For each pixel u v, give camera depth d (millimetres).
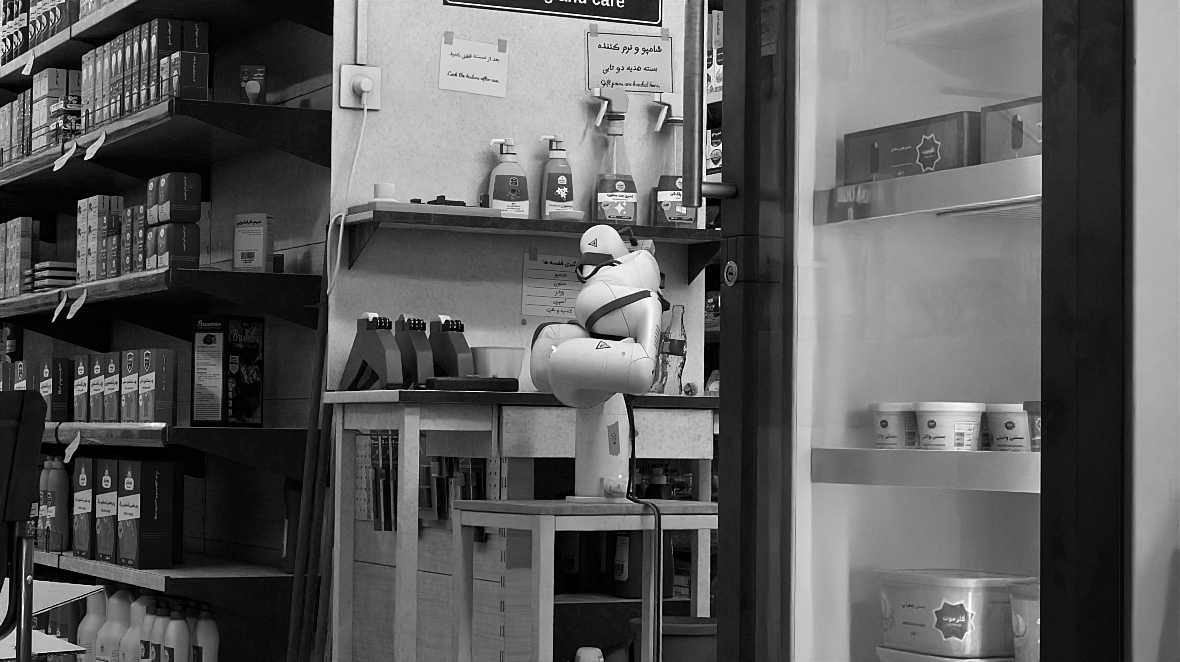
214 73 6602
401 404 4283
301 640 5826
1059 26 2072
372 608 5410
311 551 5442
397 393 4249
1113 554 2046
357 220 4512
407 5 4701
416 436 4276
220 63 6555
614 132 4835
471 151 4753
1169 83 2092
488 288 4760
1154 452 2070
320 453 5461
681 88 4976
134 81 5950
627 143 4914
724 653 2558
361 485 5483
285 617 5615
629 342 4147
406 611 4256
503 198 4705
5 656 3784
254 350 6015
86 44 6540
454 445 4503
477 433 4409
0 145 7285
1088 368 2041
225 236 6467
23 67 6972
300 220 5928
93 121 6300
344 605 4542
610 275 4029
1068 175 2054
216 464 6474
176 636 5556
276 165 6105
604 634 4877
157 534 5807
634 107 4924
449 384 4360
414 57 4704
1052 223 2072
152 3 5898
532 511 3947
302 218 5916
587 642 4858
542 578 3922
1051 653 2054
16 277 7025
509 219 4562
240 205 6359
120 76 6065
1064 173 2059
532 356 4057
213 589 5538
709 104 8420
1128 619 2059
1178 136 2094
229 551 6350
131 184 7172
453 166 4734
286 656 5919
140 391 5831
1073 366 2040
